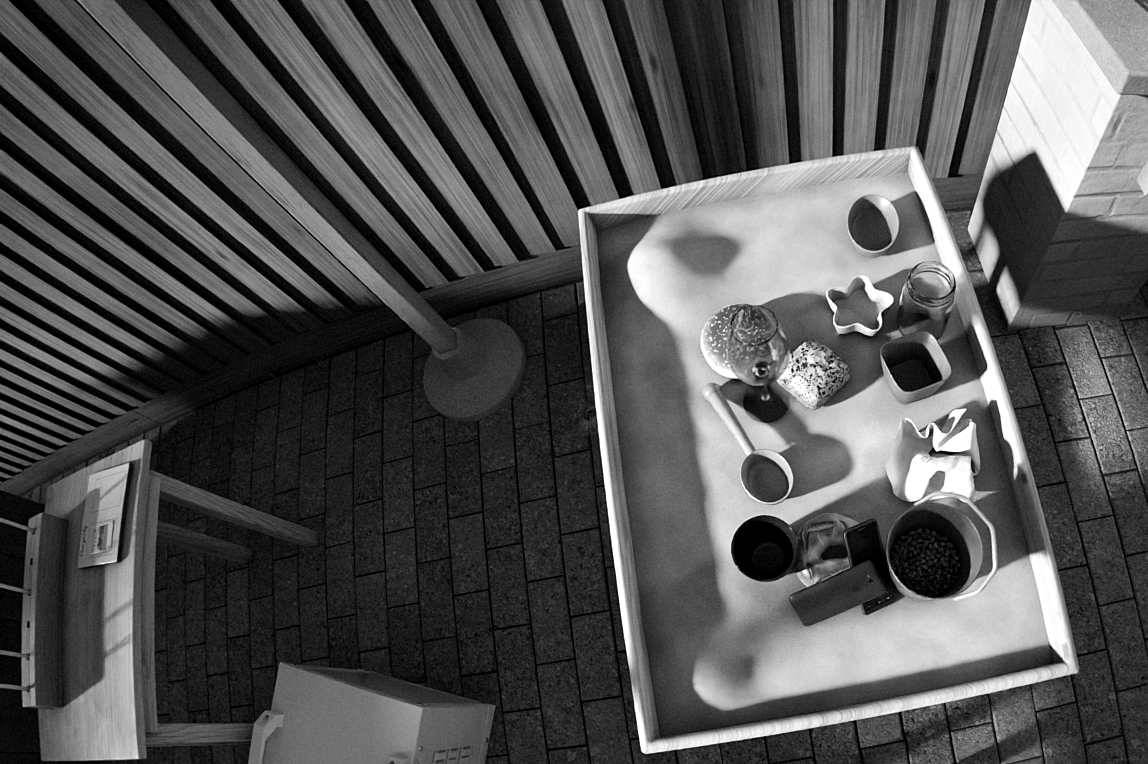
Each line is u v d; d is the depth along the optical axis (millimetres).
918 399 974
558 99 1127
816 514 968
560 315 1722
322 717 1219
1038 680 840
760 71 1141
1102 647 1395
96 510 1011
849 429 988
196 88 660
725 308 1004
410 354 1757
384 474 1687
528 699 1520
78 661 963
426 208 1329
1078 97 918
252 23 750
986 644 903
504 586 1582
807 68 1146
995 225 1449
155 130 862
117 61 672
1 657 1314
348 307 1600
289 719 1227
